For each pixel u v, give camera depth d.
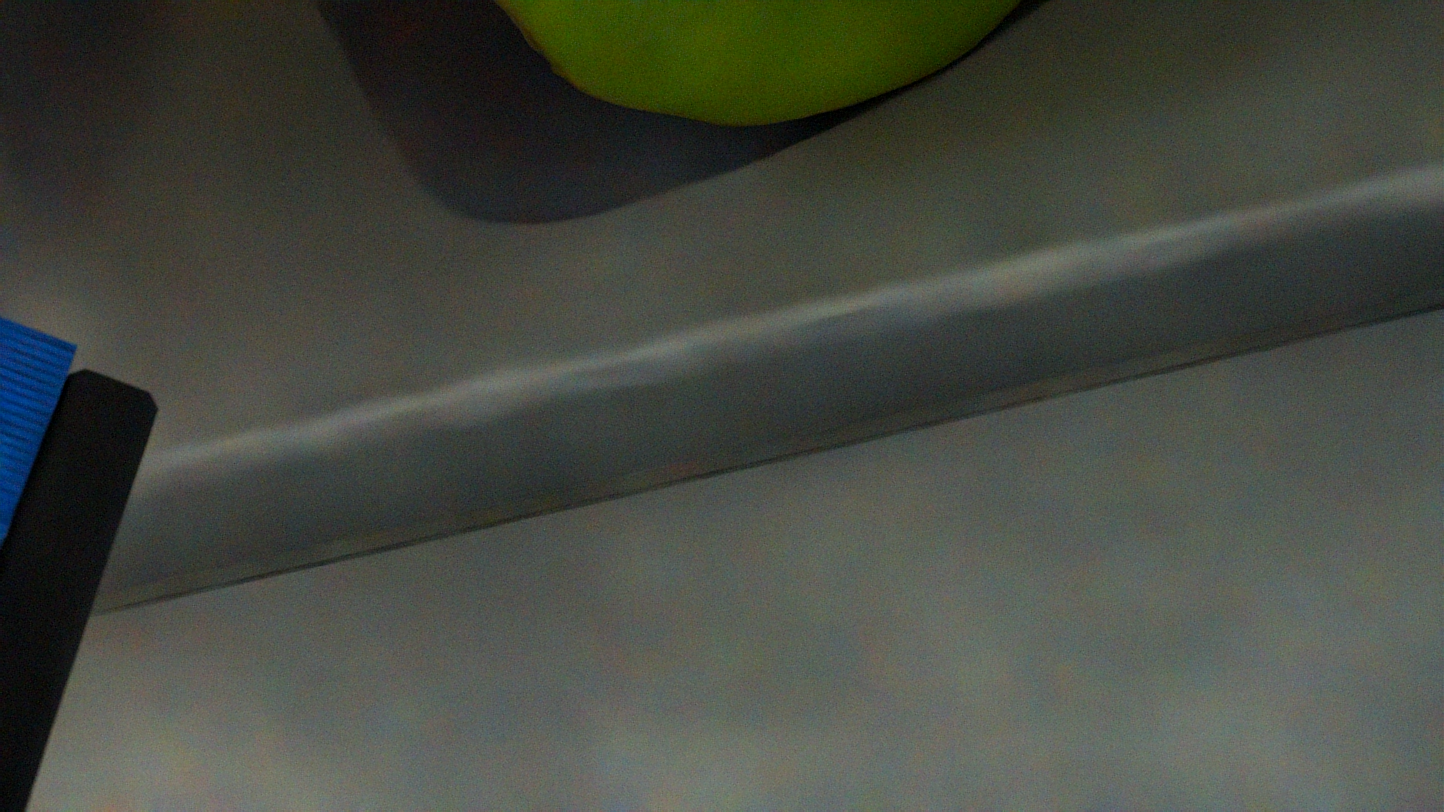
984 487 0.171
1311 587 0.164
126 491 0.064
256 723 0.165
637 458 0.173
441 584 0.170
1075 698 0.161
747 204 0.175
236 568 0.172
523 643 0.167
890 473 0.172
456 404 0.168
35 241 0.179
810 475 0.172
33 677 0.058
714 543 0.170
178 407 0.169
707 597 0.167
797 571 0.168
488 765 0.162
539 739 0.162
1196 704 0.160
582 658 0.166
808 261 0.172
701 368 0.169
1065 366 0.175
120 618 0.170
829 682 0.163
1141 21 0.182
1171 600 0.164
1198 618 0.163
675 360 0.169
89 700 0.167
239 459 0.167
